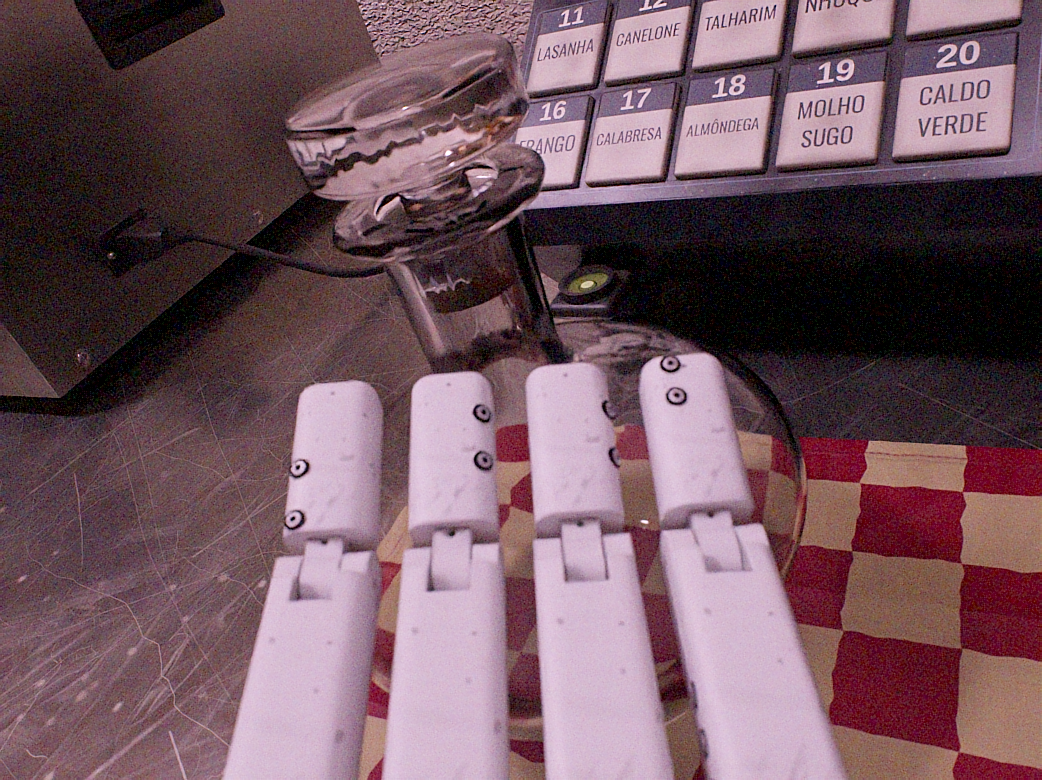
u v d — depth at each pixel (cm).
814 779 9.2
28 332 53.9
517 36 90.8
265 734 10.2
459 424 13.4
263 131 71.2
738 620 10.8
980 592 26.5
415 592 11.6
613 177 36.5
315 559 12.5
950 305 38.5
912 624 26.3
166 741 31.9
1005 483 29.5
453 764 9.7
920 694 24.5
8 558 45.7
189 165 64.6
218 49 66.8
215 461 47.2
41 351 54.7
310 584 12.2
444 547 12.5
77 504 48.1
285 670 10.9
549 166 38.5
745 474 12.7
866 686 25.1
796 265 36.8
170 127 63.0
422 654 10.9
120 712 33.9
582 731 9.9
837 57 33.0
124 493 47.5
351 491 12.9
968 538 28.2
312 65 76.3
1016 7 29.5
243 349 58.0
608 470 12.8
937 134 29.8
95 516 46.4
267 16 71.3
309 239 71.8
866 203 31.3
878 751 23.5
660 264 39.6
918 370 35.7
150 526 44.0
